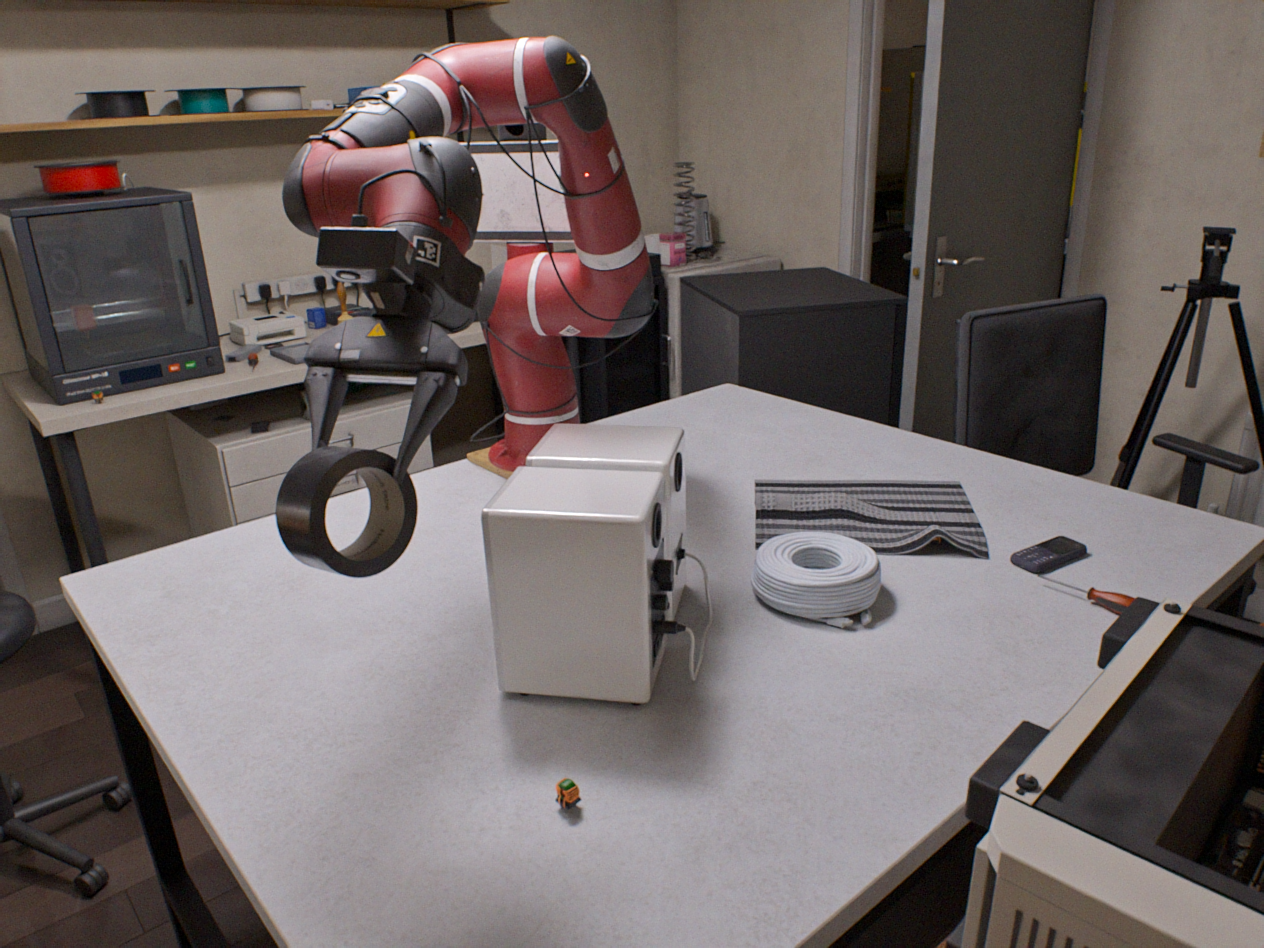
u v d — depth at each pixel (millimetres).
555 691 1054
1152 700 753
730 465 1734
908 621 1202
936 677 1084
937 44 2112
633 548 967
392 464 770
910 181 3884
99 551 2302
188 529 2994
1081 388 2151
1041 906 585
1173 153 2486
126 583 1361
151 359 2328
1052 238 2721
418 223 842
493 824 882
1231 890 558
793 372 2763
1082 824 615
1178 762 681
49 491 2636
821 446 1815
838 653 1138
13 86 2383
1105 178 2638
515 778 943
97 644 1224
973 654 1126
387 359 799
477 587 1322
